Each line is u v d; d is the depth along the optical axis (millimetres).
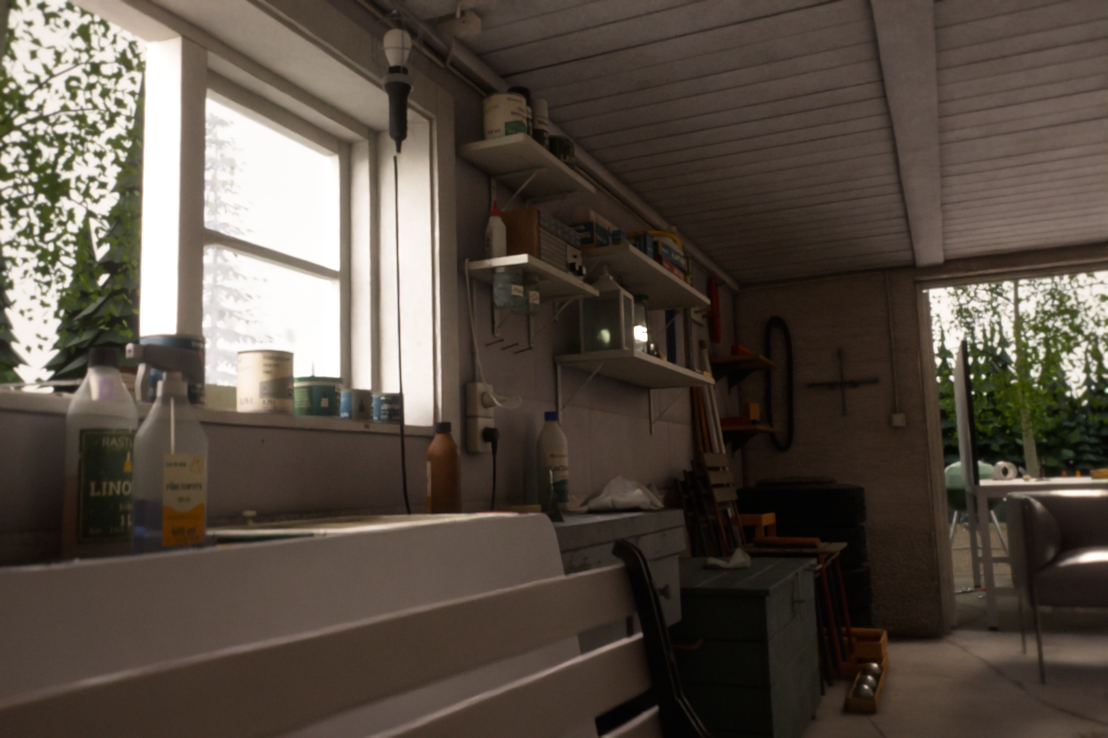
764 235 4113
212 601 810
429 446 2024
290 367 1633
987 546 4783
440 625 768
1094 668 3791
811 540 3476
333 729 907
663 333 3800
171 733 531
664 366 2877
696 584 2559
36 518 1144
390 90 1804
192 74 1647
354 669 669
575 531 1711
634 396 3383
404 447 1768
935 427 4925
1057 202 3738
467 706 767
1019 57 2399
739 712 2421
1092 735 2859
